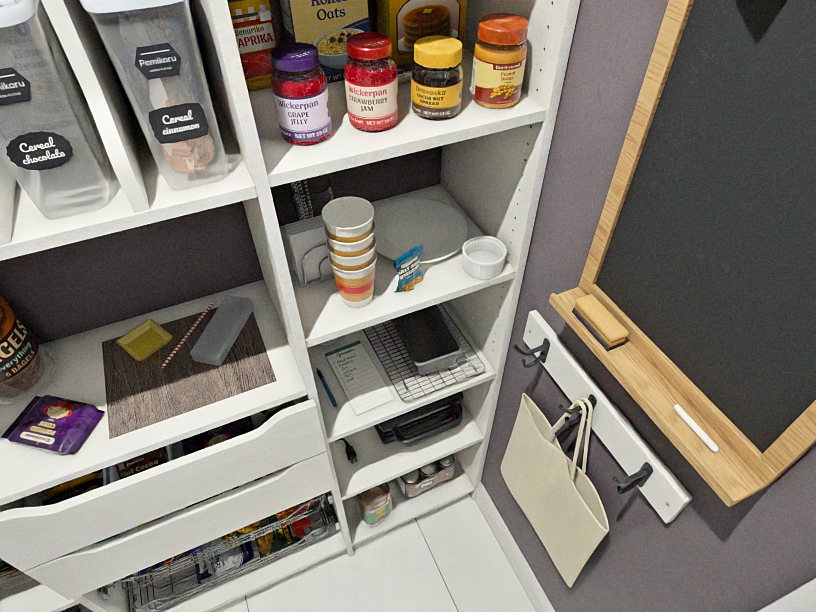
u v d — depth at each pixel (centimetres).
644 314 81.4
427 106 81.6
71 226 67.0
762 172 57.5
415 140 79.4
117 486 101.5
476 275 109.4
